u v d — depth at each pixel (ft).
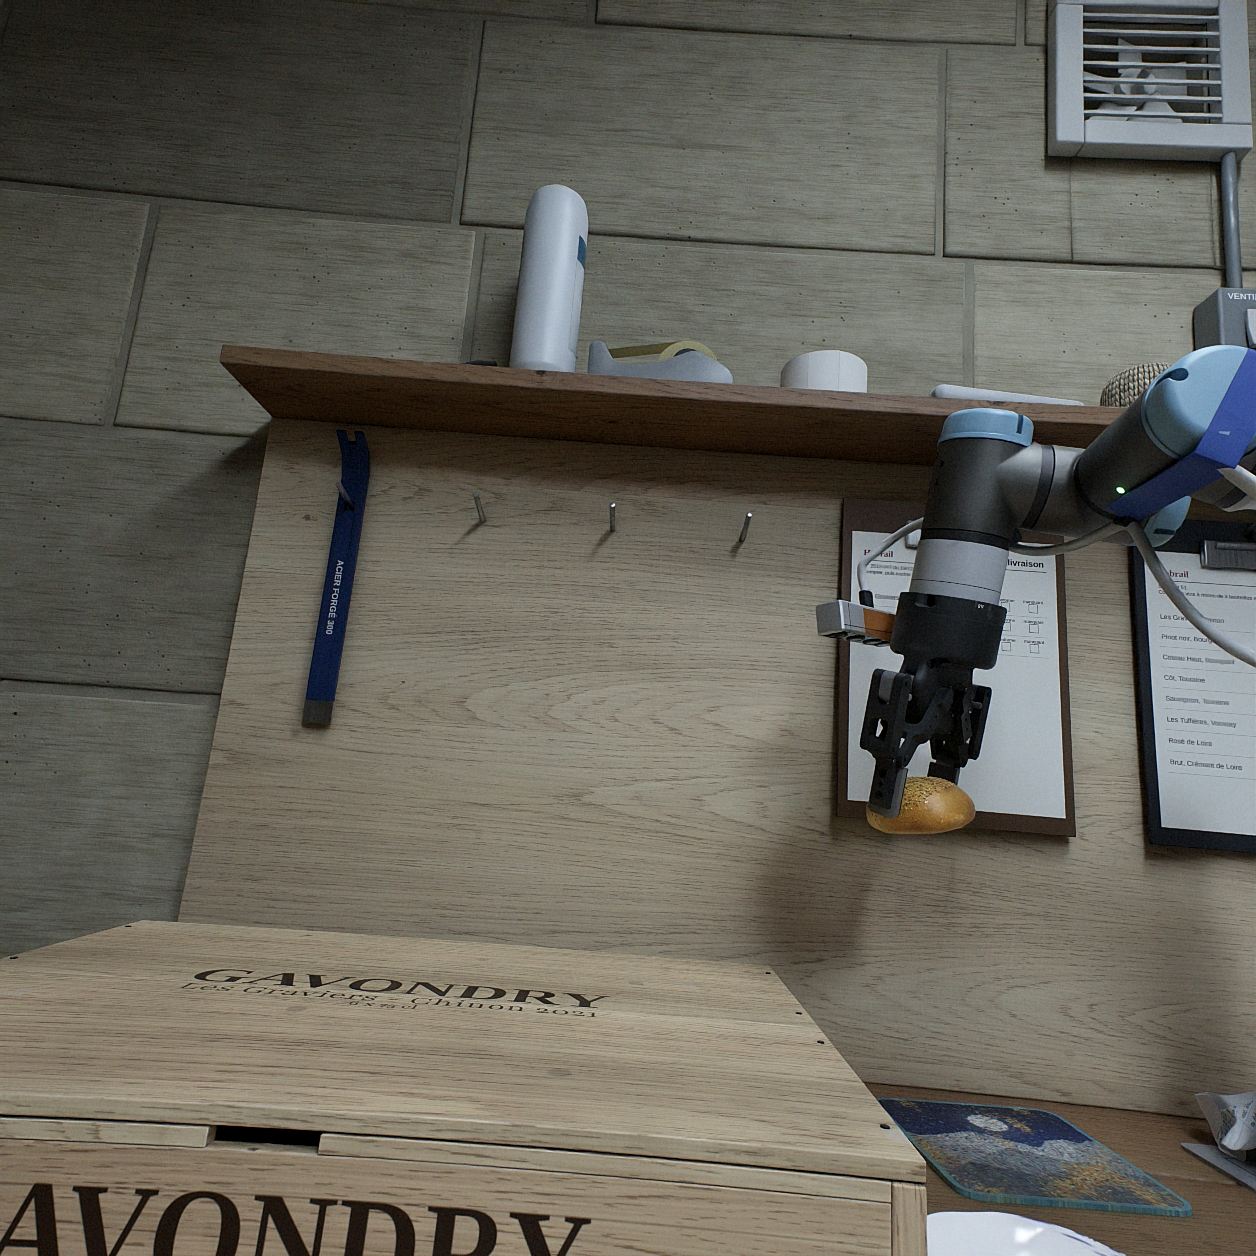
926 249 3.100
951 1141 2.035
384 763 2.620
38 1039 1.257
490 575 2.751
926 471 2.833
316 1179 1.040
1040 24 3.300
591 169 3.166
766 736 2.642
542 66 3.258
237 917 2.524
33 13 3.287
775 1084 1.272
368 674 2.680
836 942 2.513
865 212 3.131
